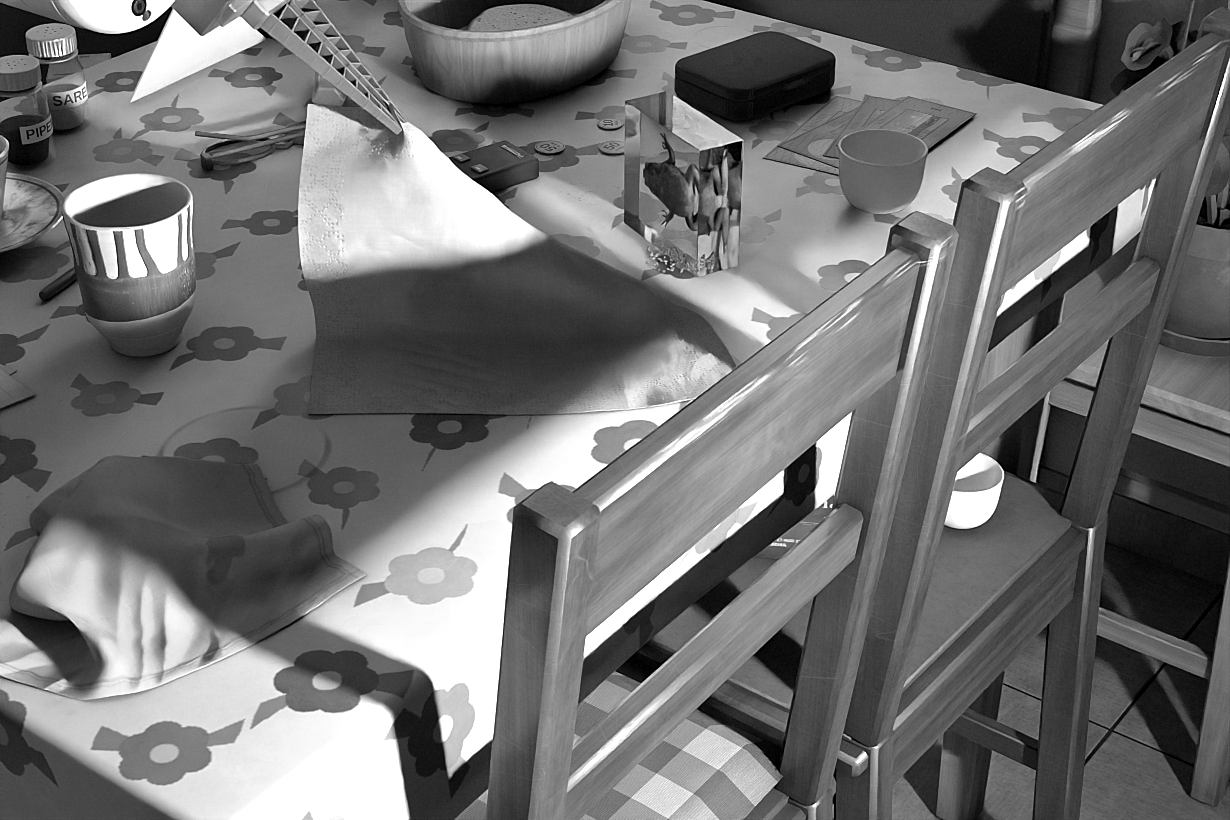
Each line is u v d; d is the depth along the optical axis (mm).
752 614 1131
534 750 947
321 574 1084
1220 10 1406
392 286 1271
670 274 1383
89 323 1322
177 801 935
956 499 1606
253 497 1140
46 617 1031
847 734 1423
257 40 1719
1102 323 1437
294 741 971
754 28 1781
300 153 1551
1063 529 1643
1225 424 1806
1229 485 2272
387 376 1263
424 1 1712
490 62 1596
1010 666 2205
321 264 1251
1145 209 1650
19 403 1236
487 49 1588
